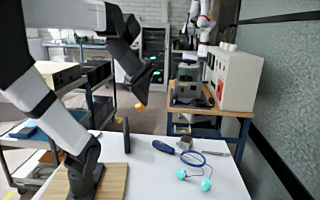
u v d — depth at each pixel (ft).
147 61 1.651
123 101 10.087
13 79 0.771
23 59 0.794
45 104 0.992
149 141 2.346
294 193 2.029
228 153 2.125
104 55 12.866
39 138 3.760
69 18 1.036
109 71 6.998
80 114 4.896
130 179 1.737
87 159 1.325
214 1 7.665
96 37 12.309
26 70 0.815
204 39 6.777
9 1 0.699
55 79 3.608
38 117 0.971
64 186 1.547
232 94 2.616
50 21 0.935
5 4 0.688
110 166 1.812
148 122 7.986
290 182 2.113
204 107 2.785
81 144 1.268
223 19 11.562
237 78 2.528
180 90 3.094
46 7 0.901
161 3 11.450
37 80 0.917
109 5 1.268
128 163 1.943
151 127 7.596
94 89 5.412
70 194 1.411
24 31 0.776
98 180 1.595
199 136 2.850
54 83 3.581
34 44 11.826
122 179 1.665
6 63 0.735
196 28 11.854
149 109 9.267
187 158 2.069
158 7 11.555
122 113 8.682
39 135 3.862
